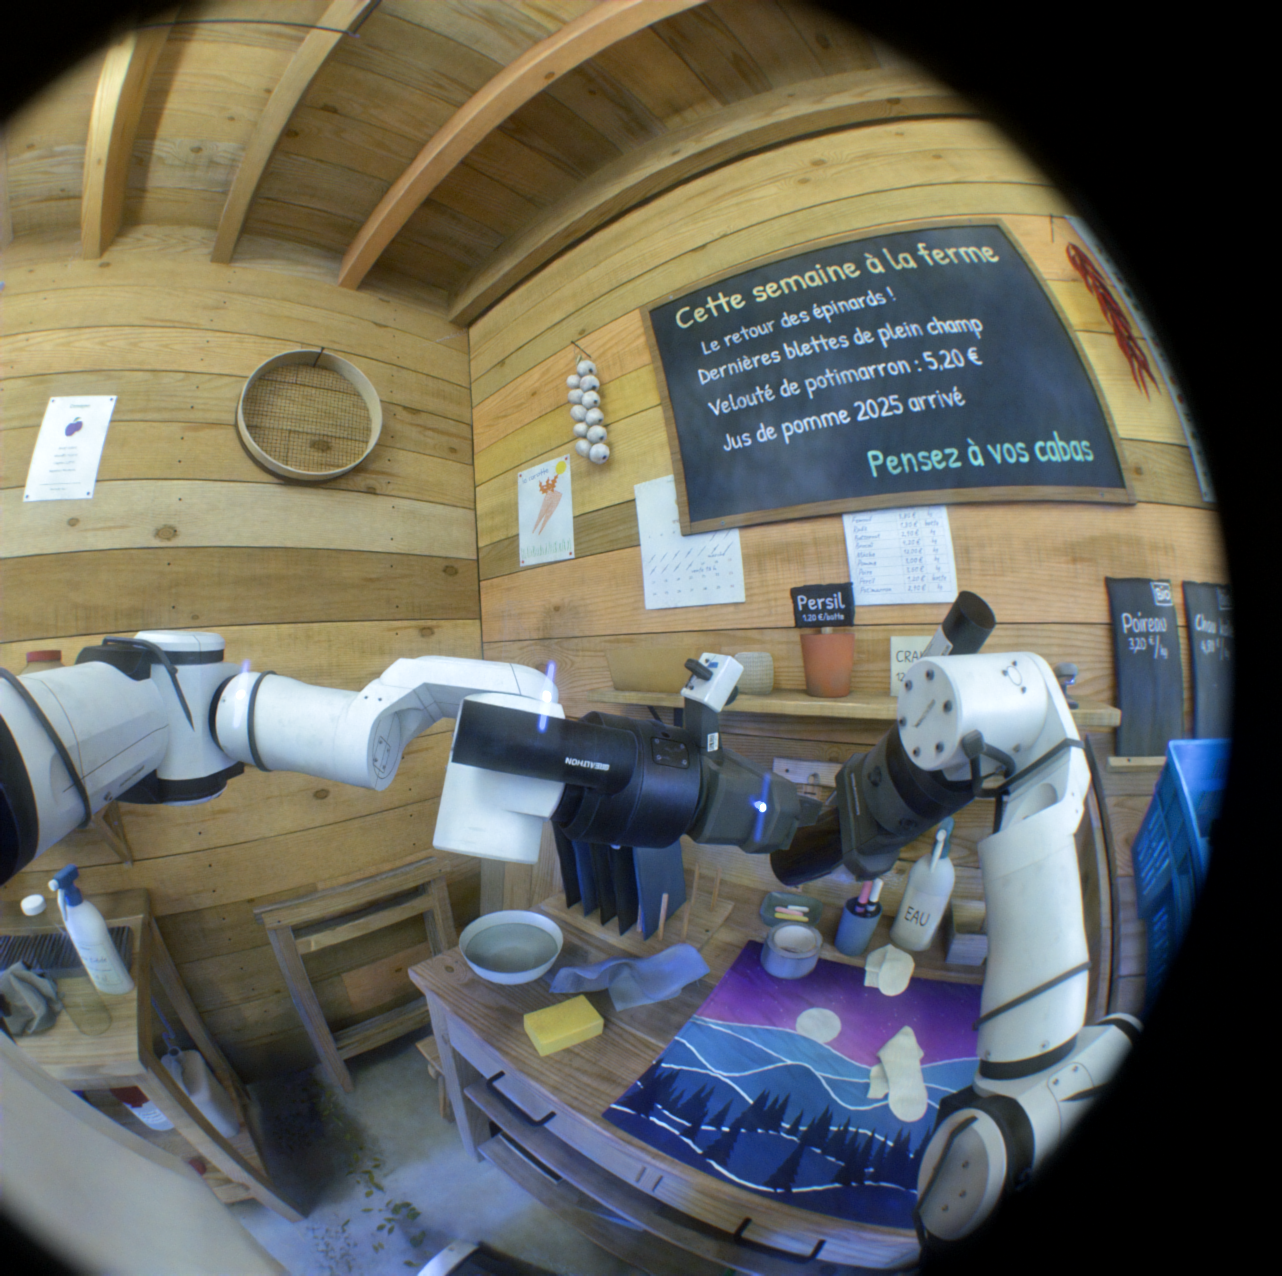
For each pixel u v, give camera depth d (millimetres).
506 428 1234
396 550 1204
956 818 407
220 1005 793
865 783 239
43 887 526
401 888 1109
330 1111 752
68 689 144
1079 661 207
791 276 478
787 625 679
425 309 1215
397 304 1137
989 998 58
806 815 257
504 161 630
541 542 1162
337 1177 504
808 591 509
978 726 119
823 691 536
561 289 970
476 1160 610
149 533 757
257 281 809
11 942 315
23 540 527
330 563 1076
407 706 271
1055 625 249
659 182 565
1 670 103
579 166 636
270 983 907
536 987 549
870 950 421
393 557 1199
